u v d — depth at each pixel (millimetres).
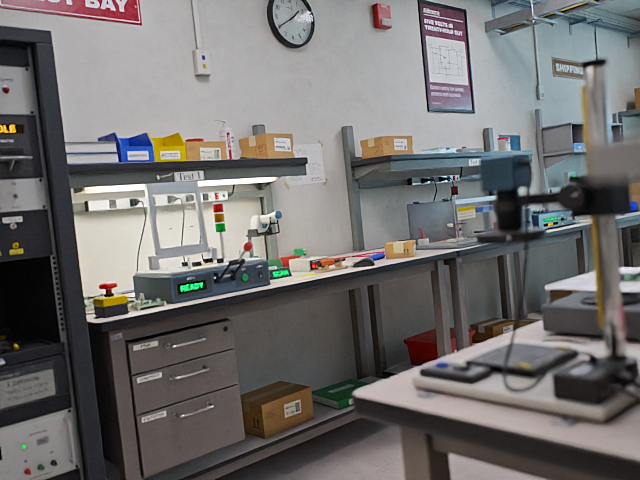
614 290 805
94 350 2201
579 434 688
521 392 794
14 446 1707
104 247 2671
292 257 3039
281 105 3325
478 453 833
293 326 3339
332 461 2904
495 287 4599
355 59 3702
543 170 4993
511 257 4751
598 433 686
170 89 2897
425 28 4136
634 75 6334
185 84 2949
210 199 2904
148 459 2021
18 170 1733
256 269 2358
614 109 6006
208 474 2486
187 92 2955
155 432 2039
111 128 2705
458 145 4348
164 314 2022
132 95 2773
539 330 1200
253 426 2771
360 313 3522
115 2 2728
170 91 2896
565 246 5304
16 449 1710
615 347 810
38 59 1738
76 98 2609
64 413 1797
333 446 3084
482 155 3903
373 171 3778
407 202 3976
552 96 5228
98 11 2677
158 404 2049
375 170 3789
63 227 1770
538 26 5108
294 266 2811
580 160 5523
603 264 809
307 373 3394
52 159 1755
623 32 6074
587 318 1094
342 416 2956
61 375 1794
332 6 3590
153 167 2435
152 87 2837
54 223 1858
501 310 4643
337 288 2615
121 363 1977
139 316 1966
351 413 3011
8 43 1715
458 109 4340
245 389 3126
